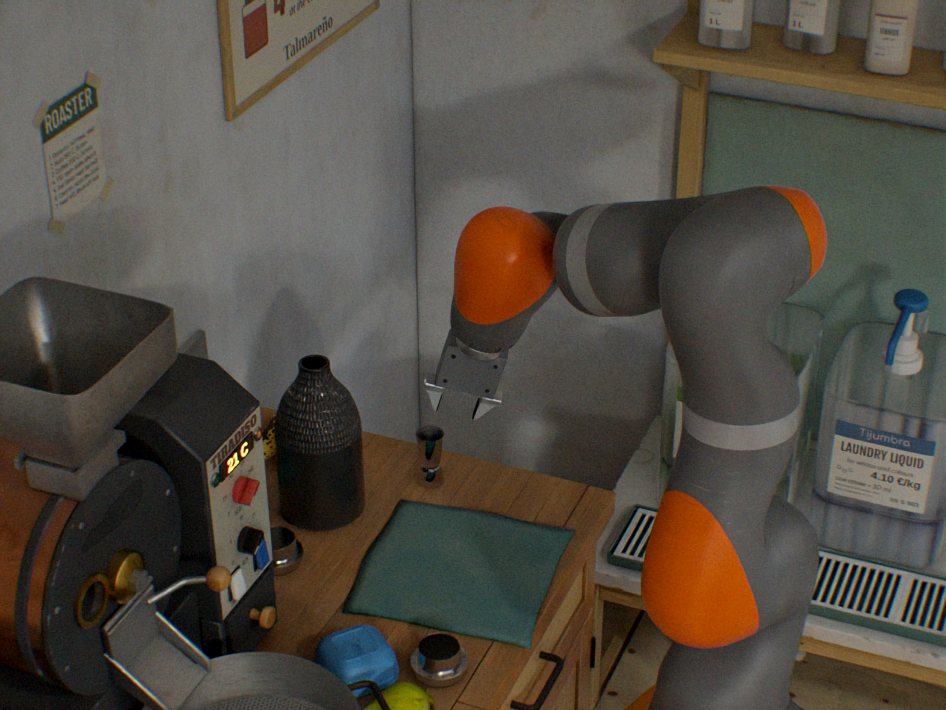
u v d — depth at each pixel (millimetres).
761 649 2155
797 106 3029
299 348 3105
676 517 2028
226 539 2107
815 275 3173
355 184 3184
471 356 2298
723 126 3095
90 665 1918
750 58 2798
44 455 1831
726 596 2023
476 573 2406
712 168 3145
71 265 2362
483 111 3299
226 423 2065
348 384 3346
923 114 2962
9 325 1877
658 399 3476
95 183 2372
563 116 3238
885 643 2855
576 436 3602
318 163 3021
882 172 3020
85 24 2272
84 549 1856
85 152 2333
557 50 3174
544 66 3201
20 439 1787
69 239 2344
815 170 3068
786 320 3244
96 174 2370
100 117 2353
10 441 1823
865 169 3030
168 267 2611
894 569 2988
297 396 2412
